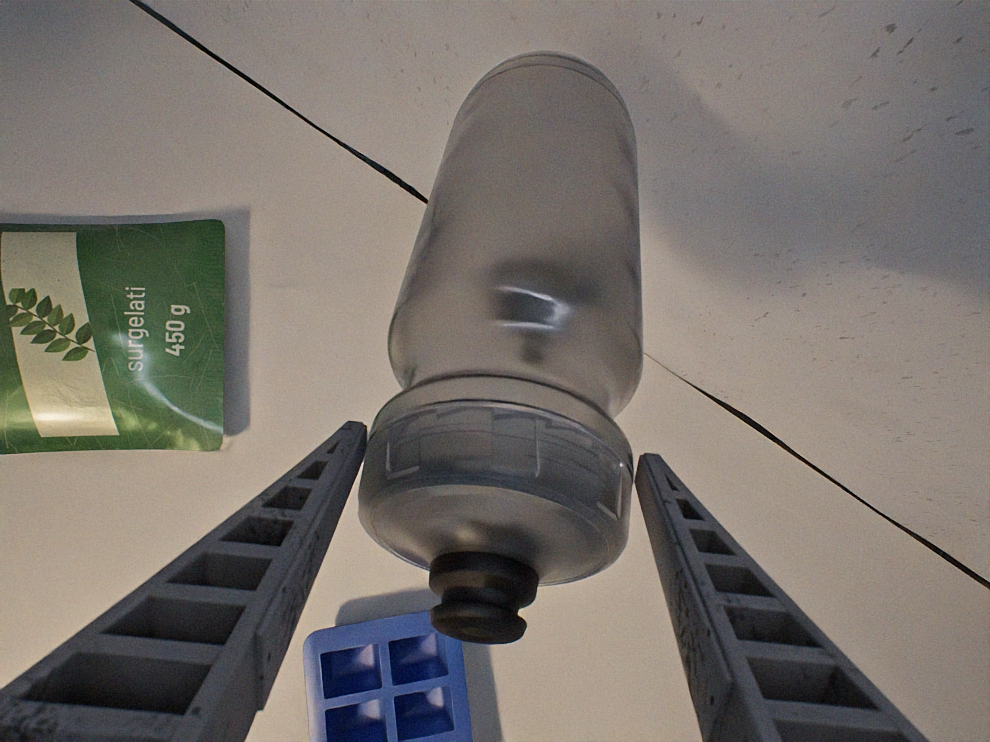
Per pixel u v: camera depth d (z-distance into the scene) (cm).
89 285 45.1
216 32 50.1
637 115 31.6
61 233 46.3
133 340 45.3
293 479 13.8
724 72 26.8
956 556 56.9
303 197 53.1
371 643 45.4
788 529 55.5
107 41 52.5
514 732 49.1
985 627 57.0
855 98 24.5
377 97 45.1
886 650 55.2
